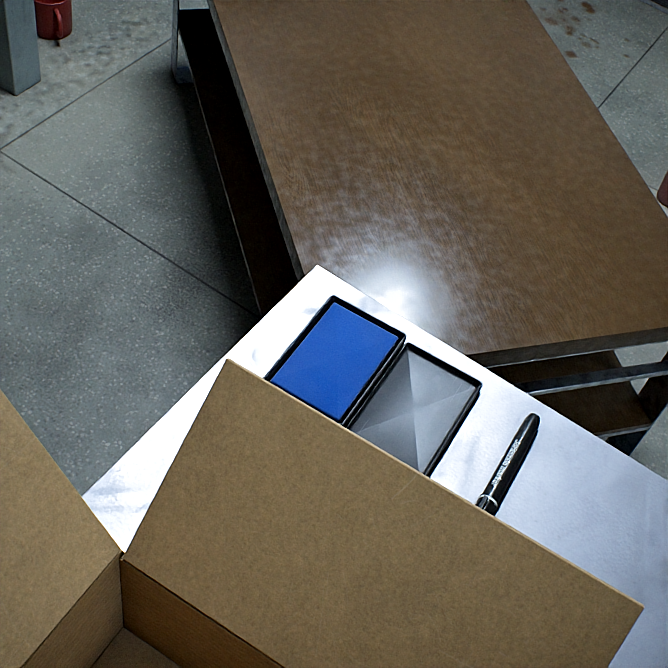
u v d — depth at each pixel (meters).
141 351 1.740
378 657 0.502
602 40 2.598
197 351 1.759
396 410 0.759
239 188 1.803
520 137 1.572
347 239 1.370
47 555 0.502
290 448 0.514
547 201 1.485
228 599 0.523
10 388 1.651
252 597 0.519
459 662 0.491
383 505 0.501
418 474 0.497
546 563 0.480
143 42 2.294
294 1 1.716
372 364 0.769
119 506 0.676
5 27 1.973
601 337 1.333
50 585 0.503
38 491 0.498
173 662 0.611
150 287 1.834
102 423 1.636
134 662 0.607
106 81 2.186
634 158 2.301
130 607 0.587
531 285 1.369
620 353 1.910
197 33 2.079
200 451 0.527
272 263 1.699
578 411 1.599
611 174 1.549
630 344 1.371
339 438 0.507
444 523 0.493
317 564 0.510
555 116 1.621
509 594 0.485
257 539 0.518
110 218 1.928
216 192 2.018
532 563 0.482
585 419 1.591
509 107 1.617
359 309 0.800
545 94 1.656
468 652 0.490
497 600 0.486
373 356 0.775
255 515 0.519
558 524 0.721
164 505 0.532
